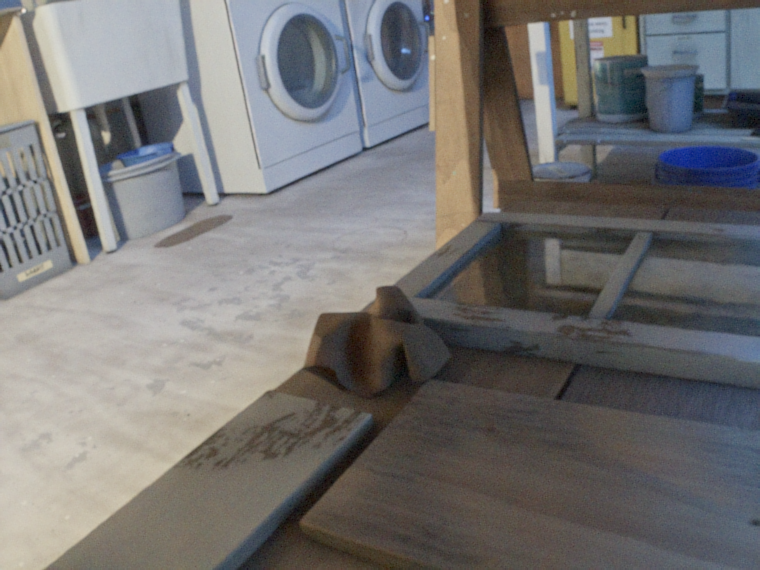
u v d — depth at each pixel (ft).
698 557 1.275
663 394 1.926
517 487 1.588
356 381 2.233
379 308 2.305
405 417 1.951
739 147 4.958
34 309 6.006
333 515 1.601
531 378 2.140
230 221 7.708
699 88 5.856
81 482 3.348
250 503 1.687
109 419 3.922
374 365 2.174
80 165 8.836
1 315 6.007
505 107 4.263
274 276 5.772
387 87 10.484
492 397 1.973
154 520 1.669
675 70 5.600
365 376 2.231
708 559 1.265
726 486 1.446
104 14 6.649
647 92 5.543
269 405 2.128
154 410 3.950
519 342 2.260
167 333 4.995
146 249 7.221
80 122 6.754
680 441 1.628
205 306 5.381
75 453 3.617
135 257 7.008
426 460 1.748
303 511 1.716
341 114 9.529
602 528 1.409
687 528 1.355
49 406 4.182
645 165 7.333
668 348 1.970
